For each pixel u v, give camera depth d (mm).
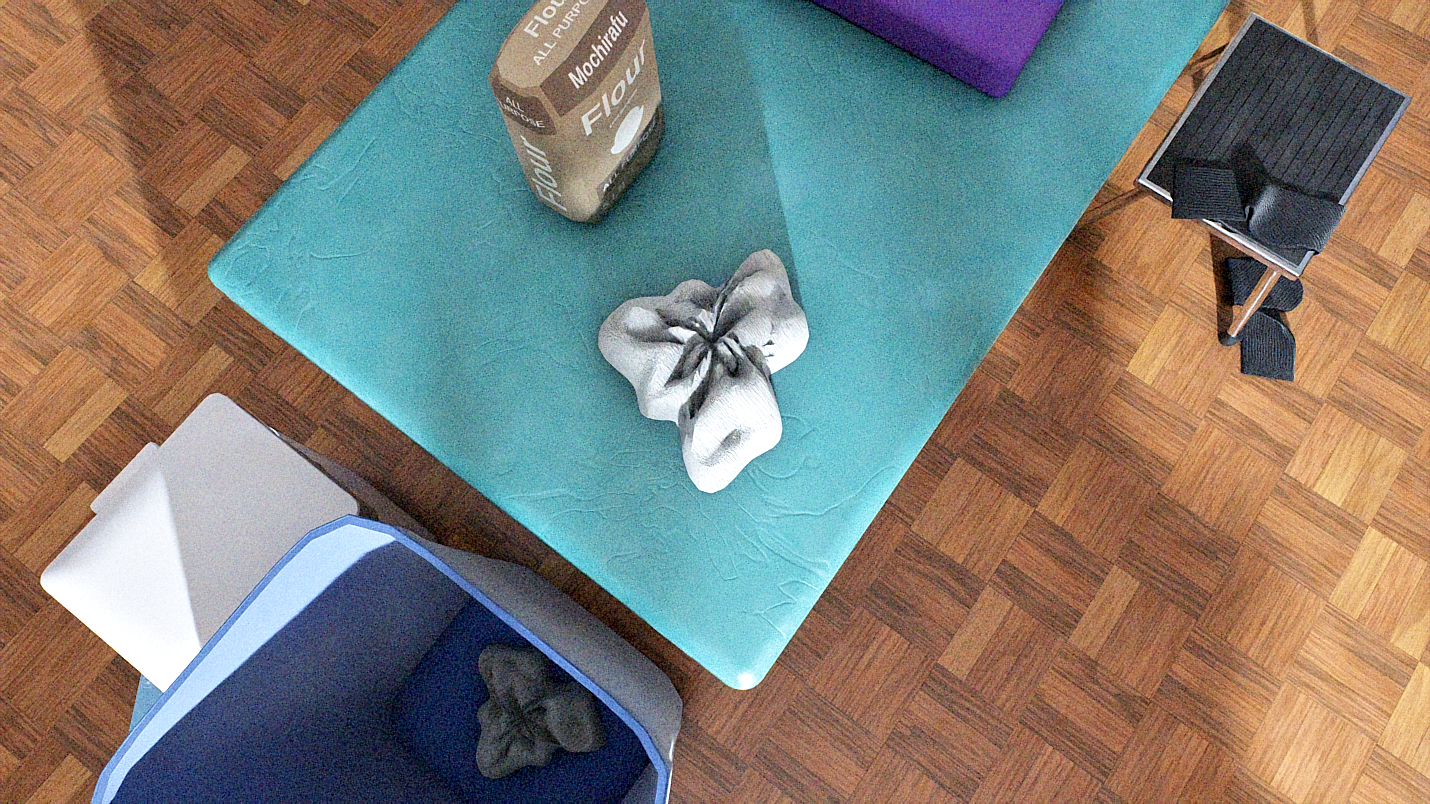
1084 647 1337
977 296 828
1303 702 1316
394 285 831
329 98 1589
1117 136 873
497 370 809
